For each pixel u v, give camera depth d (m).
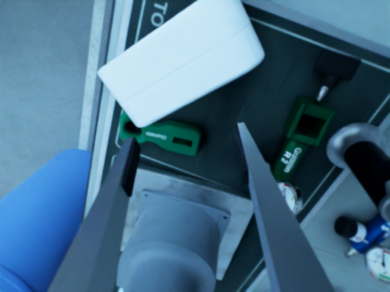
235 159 0.321
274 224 0.083
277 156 0.295
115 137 0.335
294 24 0.240
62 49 1.233
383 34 0.233
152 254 0.293
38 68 1.302
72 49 1.225
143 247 0.294
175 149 0.311
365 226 0.327
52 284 0.079
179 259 0.289
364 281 0.387
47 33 1.208
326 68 0.239
